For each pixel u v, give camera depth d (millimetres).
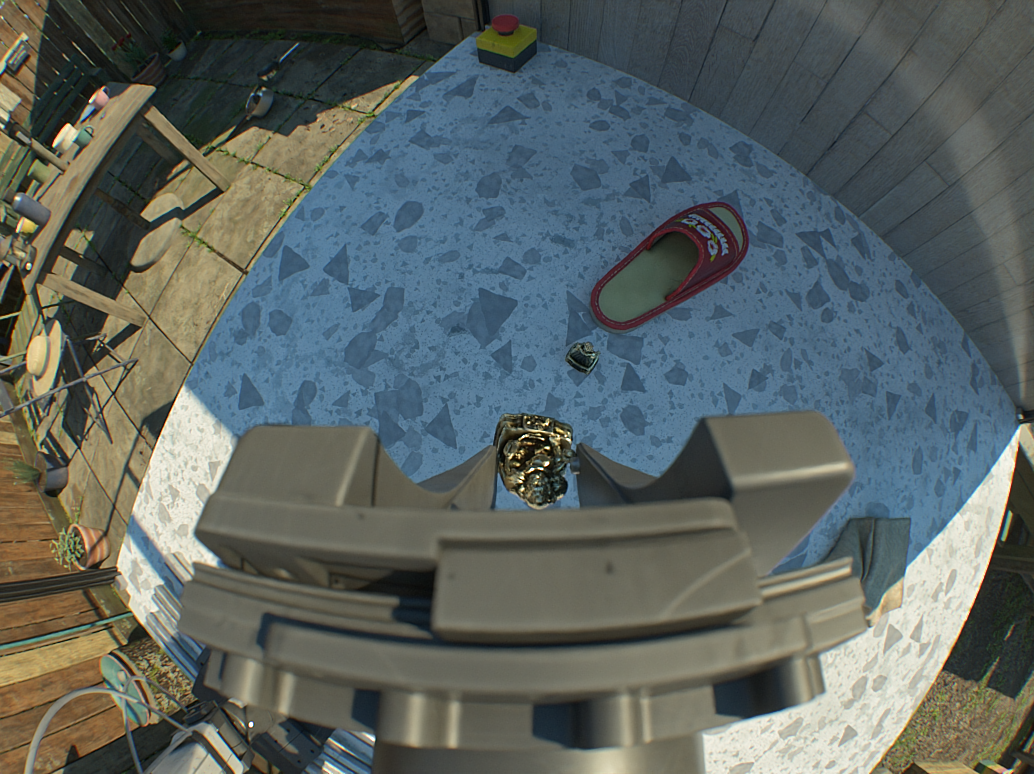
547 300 467
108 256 1608
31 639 561
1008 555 811
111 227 1648
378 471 50
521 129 510
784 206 476
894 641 359
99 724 596
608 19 440
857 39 237
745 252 452
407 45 1688
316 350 471
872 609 337
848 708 346
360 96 1629
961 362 421
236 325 485
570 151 500
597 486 111
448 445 446
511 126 512
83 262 1389
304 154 1583
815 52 297
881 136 325
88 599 1084
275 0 1527
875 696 343
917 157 302
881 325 441
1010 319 316
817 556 399
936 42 153
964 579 357
